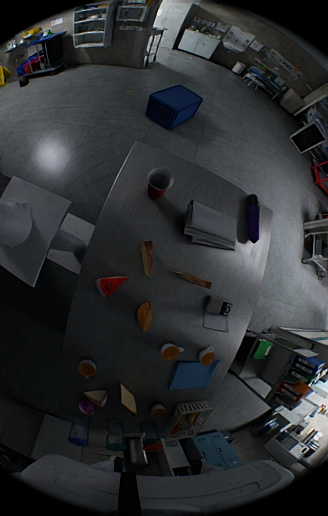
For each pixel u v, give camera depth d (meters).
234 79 1.887
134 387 0.510
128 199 0.522
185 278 0.511
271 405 0.797
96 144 1.294
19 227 0.389
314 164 2.180
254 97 1.957
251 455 0.884
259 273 0.639
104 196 1.316
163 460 0.941
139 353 0.520
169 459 0.922
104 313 0.498
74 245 1.009
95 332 0.489
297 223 1.899
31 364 1.100
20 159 1.104
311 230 1.832
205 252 0.578
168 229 0.550
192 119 1.536
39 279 1.179
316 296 2.067
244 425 1.746
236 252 0.610
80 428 1.048
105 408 0.478
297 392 0.676
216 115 1.630
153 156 0.543
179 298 0.554
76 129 1.241
